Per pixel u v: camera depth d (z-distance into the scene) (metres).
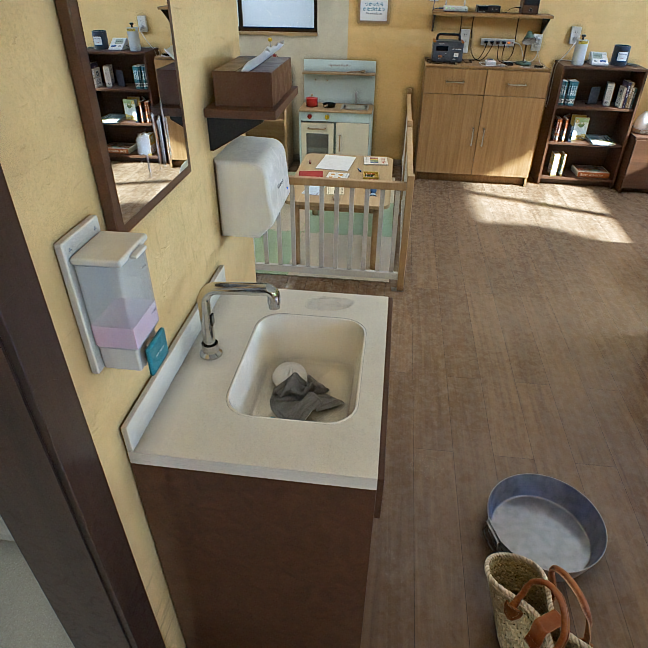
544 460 1.980
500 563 1.453
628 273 3.190
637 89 4.018
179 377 1.120
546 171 4.532
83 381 0.797
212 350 1.165
